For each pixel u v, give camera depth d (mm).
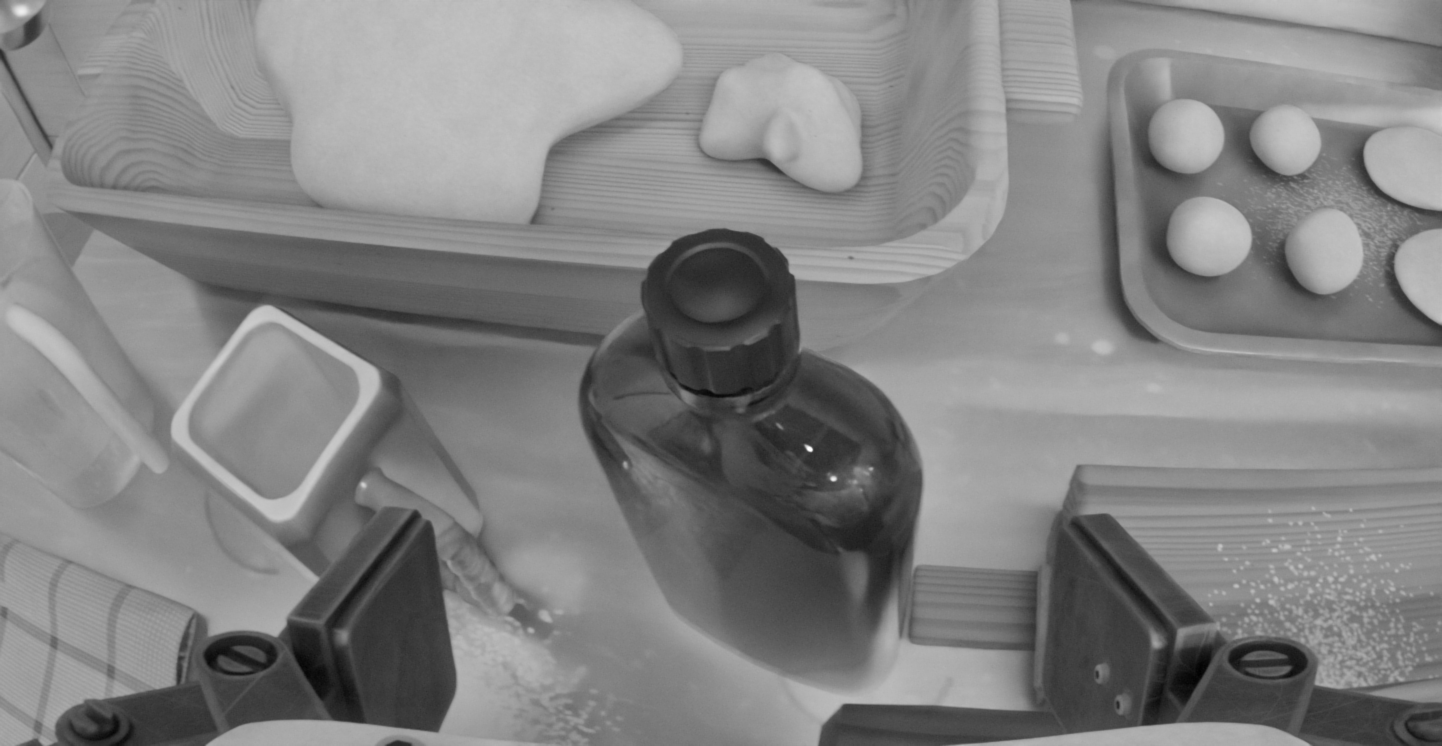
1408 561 291
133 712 67
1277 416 421
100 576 320
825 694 338
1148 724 100
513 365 432
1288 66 554
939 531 386
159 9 457
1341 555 295
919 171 447
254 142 502
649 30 472
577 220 468
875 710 219
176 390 405
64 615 297
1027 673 344
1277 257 484
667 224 468
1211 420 421
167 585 333
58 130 860
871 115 521
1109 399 429
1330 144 542
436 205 429
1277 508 308
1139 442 414
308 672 85
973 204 363
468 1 443
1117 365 441
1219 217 450
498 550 370
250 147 499
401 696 100
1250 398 428
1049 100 410
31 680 274
